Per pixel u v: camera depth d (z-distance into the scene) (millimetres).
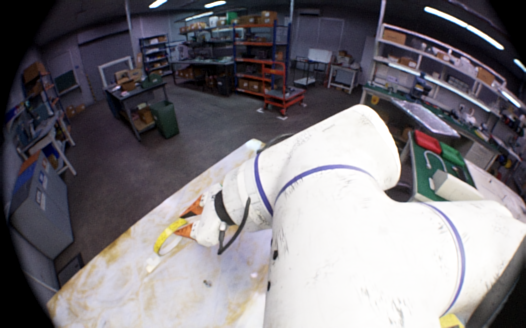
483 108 1493
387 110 2700
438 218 76
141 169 1893
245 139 2469
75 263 842
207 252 473
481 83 1327
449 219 74
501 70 2148
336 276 59
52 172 1184
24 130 793
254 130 2674
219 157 2136
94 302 263
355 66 4161
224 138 2474
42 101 1848
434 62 3971
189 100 3736
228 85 3891
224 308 353
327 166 121
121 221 1312
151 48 5250
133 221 1338
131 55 4810
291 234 92
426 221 75
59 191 1195
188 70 4825
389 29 4346
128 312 285
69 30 2226
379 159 132
